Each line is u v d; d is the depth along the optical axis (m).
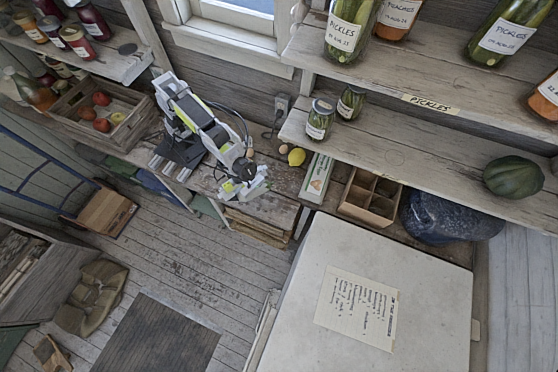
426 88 0.467
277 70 0.887
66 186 1.738
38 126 1.444
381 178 0.974
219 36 0.869
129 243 1.790
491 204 0.661
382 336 0.746
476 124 0.767
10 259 1.366
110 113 1.204
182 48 1.008
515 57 0.511
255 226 1.424
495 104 0.450
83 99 1.163
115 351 1.489
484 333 0.803
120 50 0.931
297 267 0.839
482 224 0.762
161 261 1.736
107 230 1.697
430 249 0.930
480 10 0.535
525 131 0.433
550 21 0.499
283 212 0.991
